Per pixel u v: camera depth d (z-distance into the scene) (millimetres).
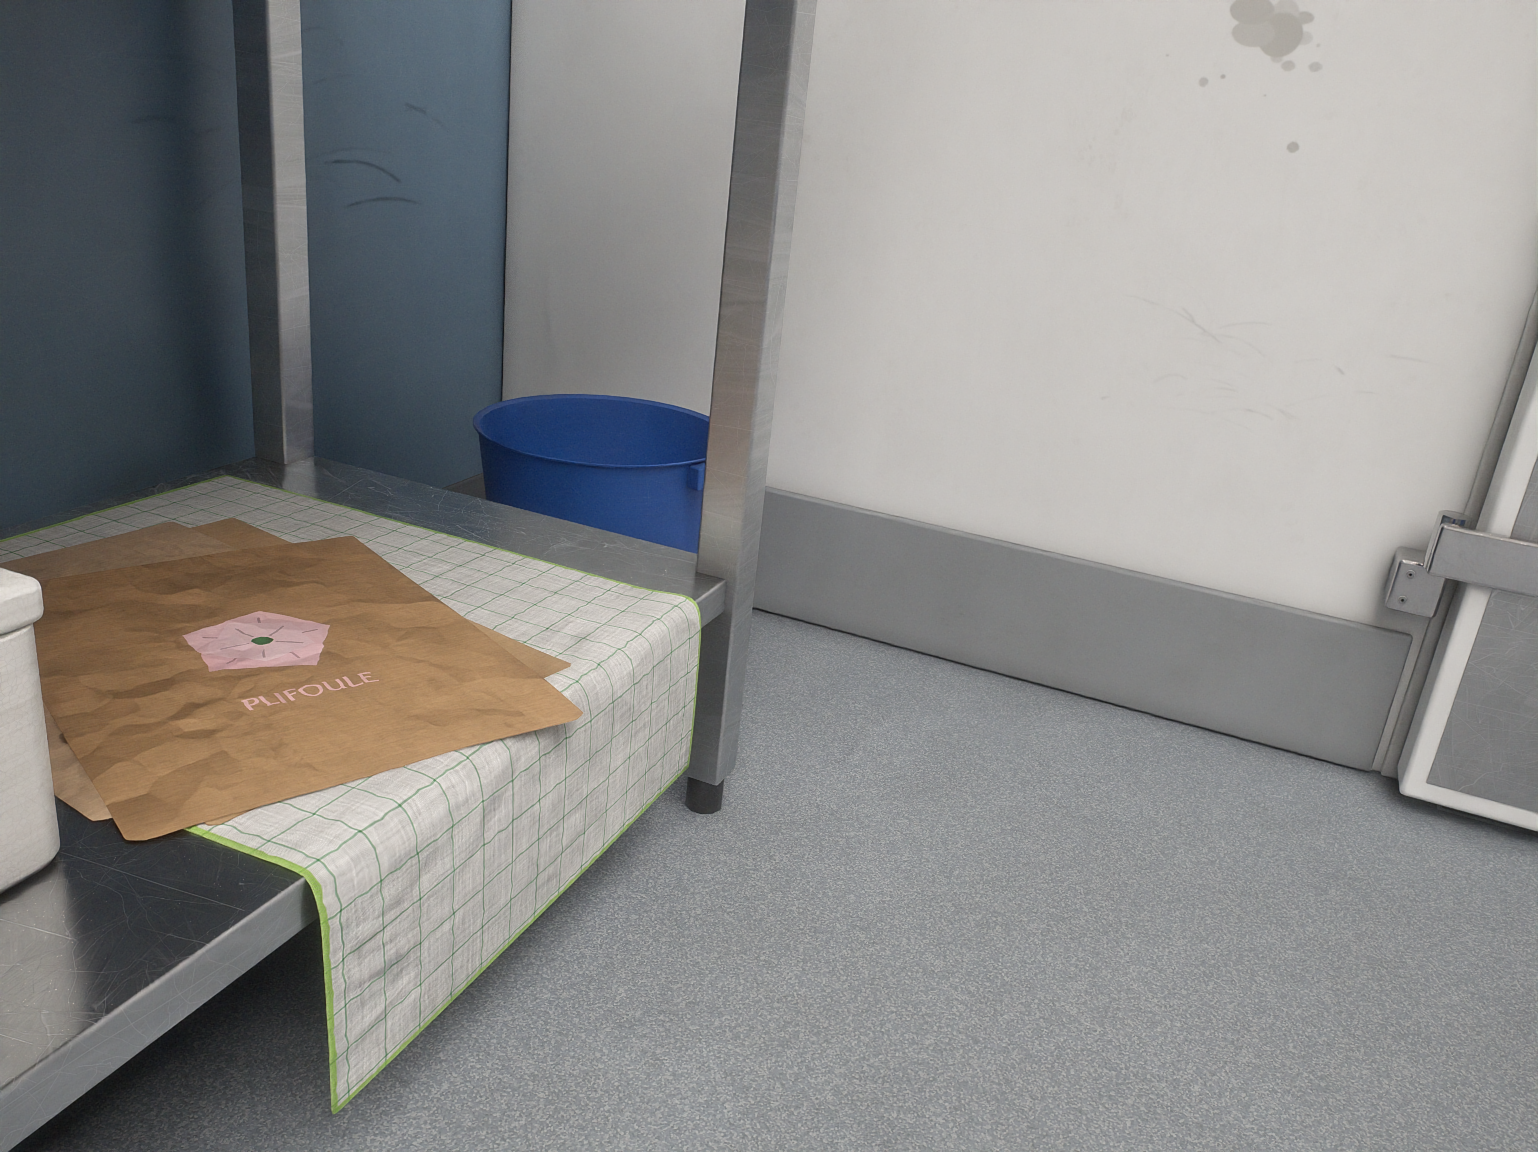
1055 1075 861
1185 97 1209
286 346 1154
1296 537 1290
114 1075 778
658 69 1415
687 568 1044
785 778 1192
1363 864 1154
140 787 661
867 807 1159
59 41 973
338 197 1286
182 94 1086
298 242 1137
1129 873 1101
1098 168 1260
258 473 1157
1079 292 1303
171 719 727
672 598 972
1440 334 1183
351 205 1306
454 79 1408
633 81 1432
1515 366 1159
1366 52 1139
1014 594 1417
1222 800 1238
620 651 882
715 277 1463
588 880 1012
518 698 796
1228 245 1233
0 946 546
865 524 1466
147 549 957
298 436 1195
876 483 1460
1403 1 1116
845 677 1410
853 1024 887
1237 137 1202
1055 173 1278
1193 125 1214
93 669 772
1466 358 1180
